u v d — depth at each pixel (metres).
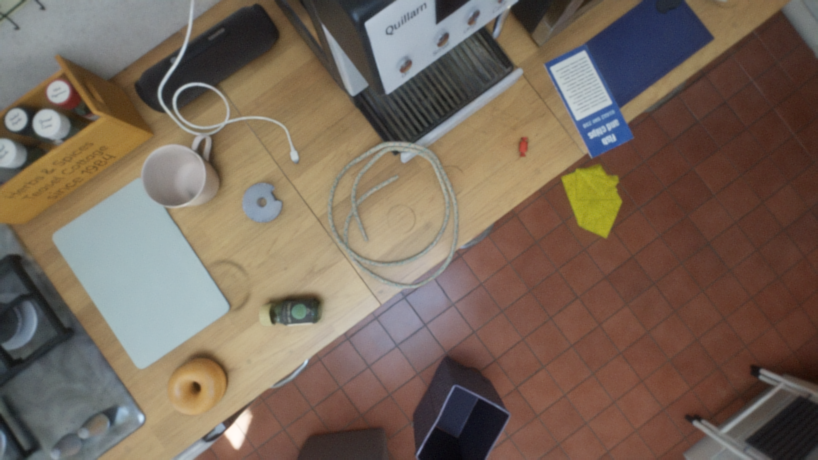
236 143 0.629
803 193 1.529
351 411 1.495
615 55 0.632
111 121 0.544
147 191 0.549
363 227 0.619
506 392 1.498
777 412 1.394
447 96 0.606
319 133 0.629
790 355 1.505
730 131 1.539
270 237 0.623
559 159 0.627
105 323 0.617
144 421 0.608
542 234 1.523
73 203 0.625
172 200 0.580
